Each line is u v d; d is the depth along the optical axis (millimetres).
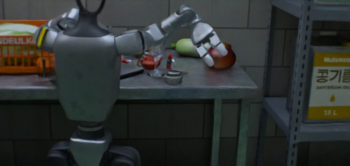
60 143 1643
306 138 2016
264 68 2396
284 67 2428
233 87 1740
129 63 1995
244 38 2360
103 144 1559
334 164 2633
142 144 2475
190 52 2129
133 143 2468
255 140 2535
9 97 1664
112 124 2424
